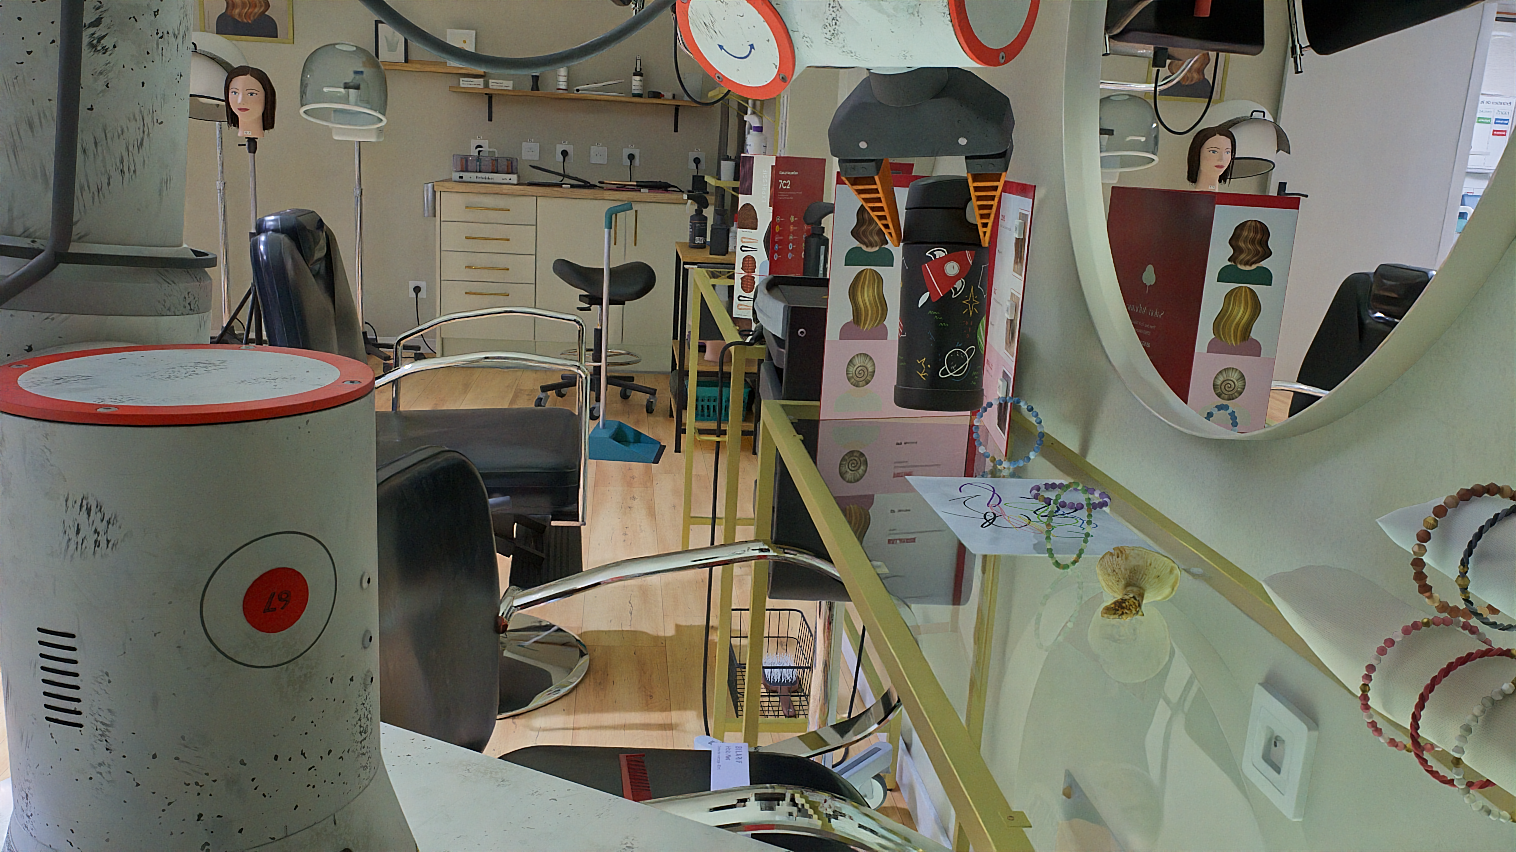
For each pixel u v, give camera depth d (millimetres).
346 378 402
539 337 5794
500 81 5743
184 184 495
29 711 368
